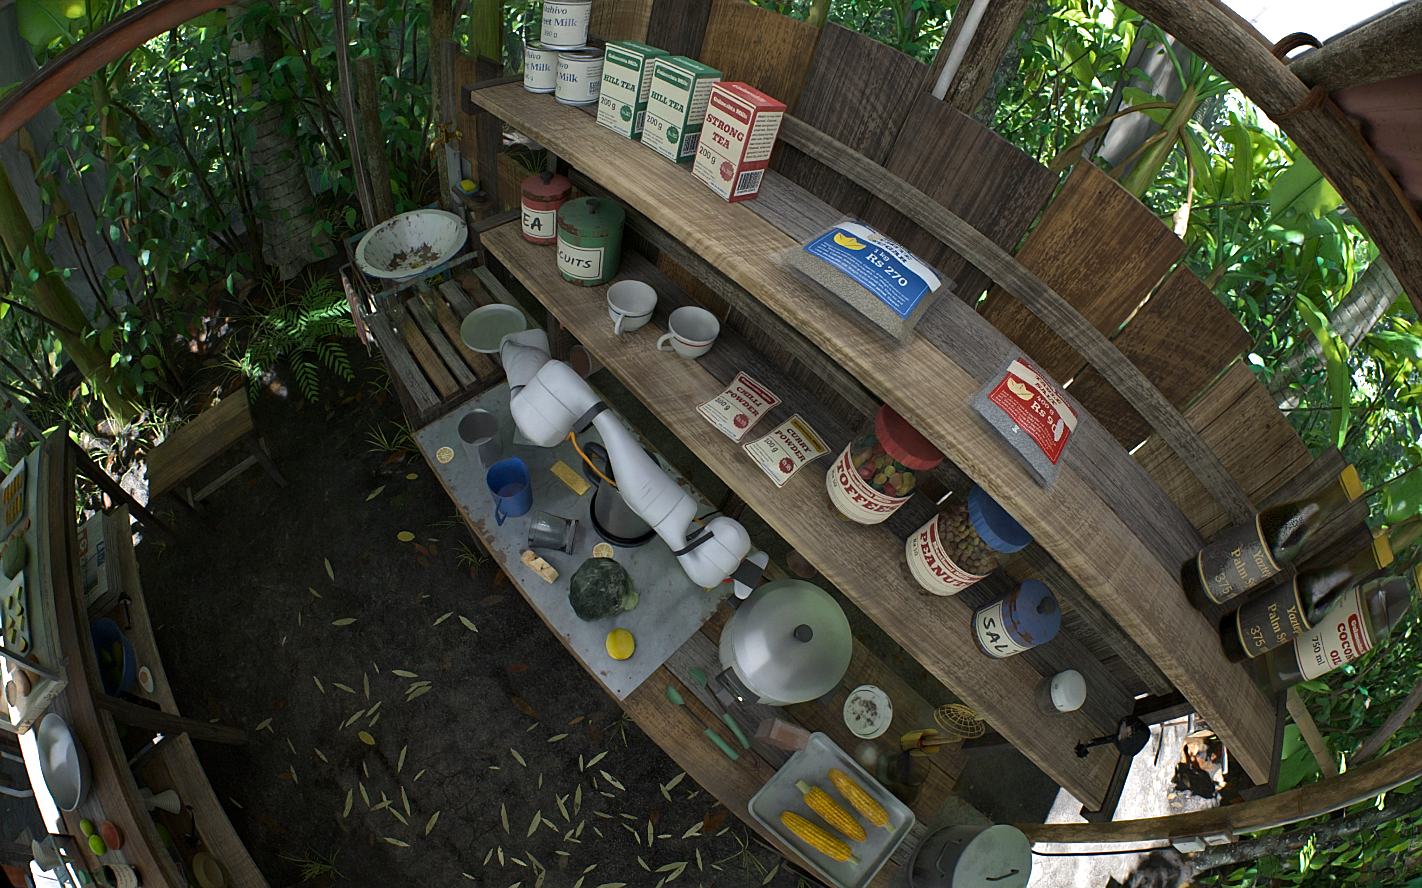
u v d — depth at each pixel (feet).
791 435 2.417
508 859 3.730
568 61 1.926
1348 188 0.607
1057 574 2.031
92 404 3.957
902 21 8.992
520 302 8.503
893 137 1.644
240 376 5.784
